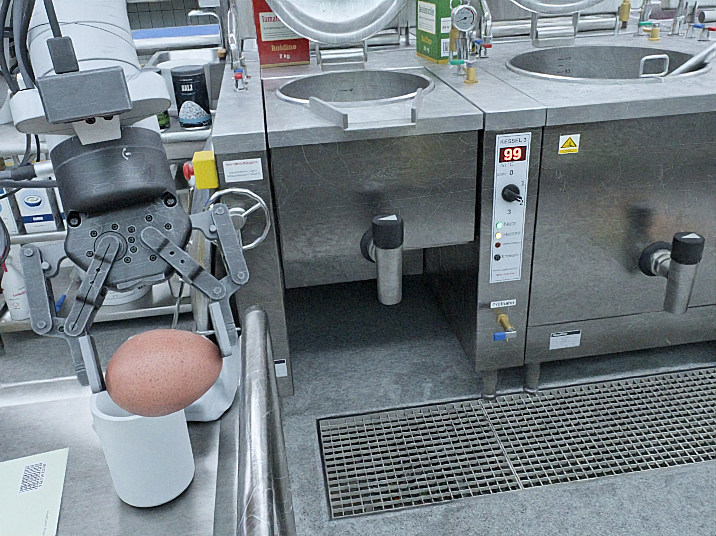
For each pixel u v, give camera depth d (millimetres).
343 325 2415
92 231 438
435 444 2016
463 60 1785
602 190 1679
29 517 574
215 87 2622
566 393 2010
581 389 2035
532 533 1556
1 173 438
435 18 2037
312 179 1556
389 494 1685
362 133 1507
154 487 563
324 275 2370
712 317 1924
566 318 1843
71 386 731
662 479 1686
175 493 578
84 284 426
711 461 1733
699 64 1828
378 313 2479
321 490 1706
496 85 1771
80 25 434
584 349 1907
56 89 326
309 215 1595
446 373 2127
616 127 1607
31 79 462
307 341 2331
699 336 1949
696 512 1588
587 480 1695
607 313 1856
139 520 567
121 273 438
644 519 1577
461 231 1676
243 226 1574
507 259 1721
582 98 1599
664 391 1999
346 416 1962
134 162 429
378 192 1595
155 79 403
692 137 1649
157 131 457
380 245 1499
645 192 1700
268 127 1494
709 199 1738
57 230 2205
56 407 711
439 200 1628
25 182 473
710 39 2256
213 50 2918
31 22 439
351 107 1626
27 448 655
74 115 332
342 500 1674
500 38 2488
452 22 1825
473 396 2017
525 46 2303
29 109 380
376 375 2135
